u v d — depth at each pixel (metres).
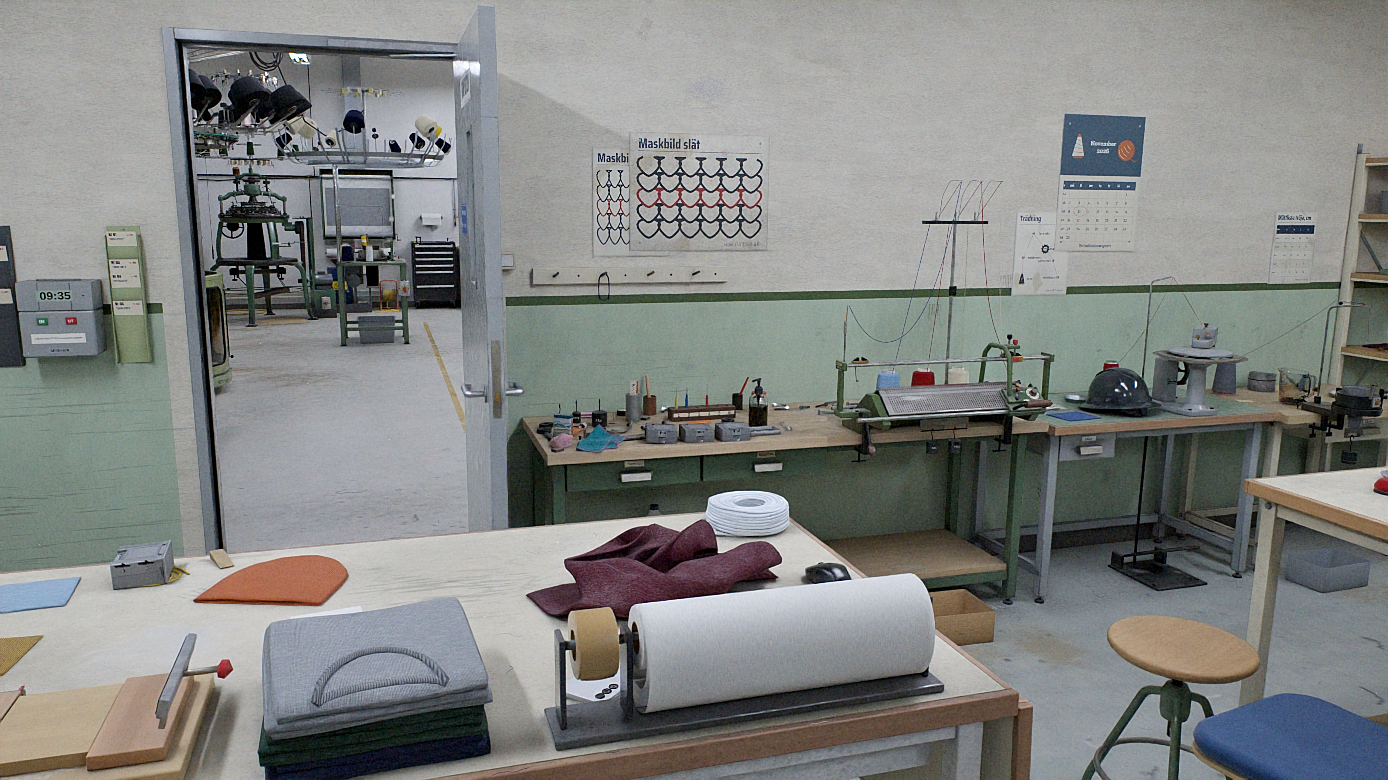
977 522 4.377
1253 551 4.347
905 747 1.460
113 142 3.213
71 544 3.387
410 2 3.400
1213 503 4.866
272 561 1.816
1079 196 4.322
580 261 3.731
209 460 3.467
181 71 3.276
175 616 1.597
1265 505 2.516
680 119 3.748
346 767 1.146
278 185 14.128
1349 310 4.839
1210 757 1.991
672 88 3.718
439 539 1.972
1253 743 1.976
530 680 1.395
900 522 4.353
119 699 1.250
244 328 12.231
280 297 14.354
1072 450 3.888
